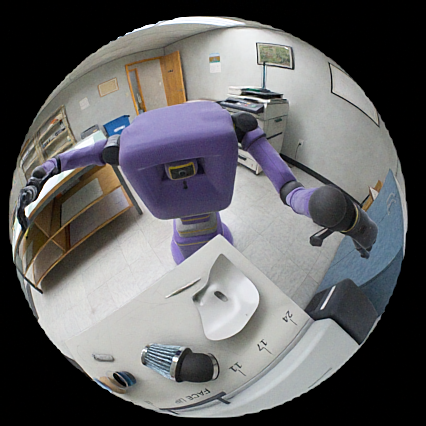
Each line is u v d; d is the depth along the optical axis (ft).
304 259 4.087
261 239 4.683
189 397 0.547
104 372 0.577
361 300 0.625
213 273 1.129
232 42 4.284
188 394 0.572
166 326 0.953
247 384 0.613
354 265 2.100
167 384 0.633
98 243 5.007
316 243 0.861
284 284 3.724
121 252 4.729
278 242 4.554
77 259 4.577
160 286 1.156
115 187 4.361
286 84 4.583
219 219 3.435
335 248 4.125
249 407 0.296
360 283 1.463
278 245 4.490
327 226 0.667
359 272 1.721
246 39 3.644
